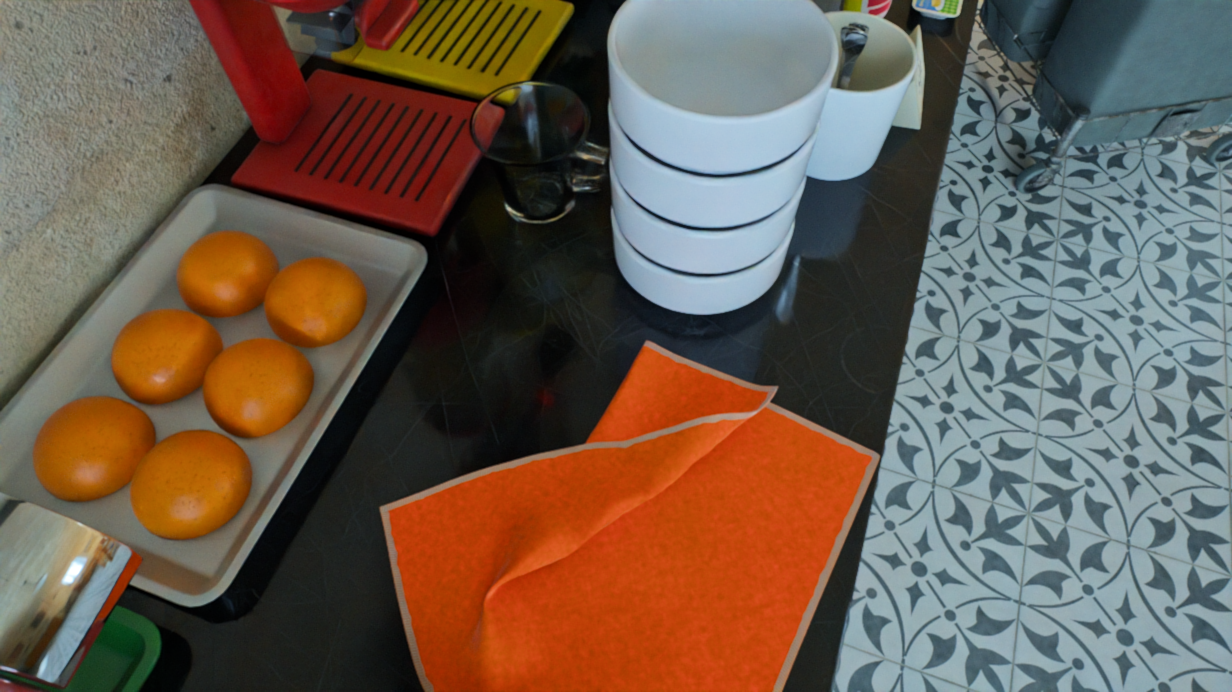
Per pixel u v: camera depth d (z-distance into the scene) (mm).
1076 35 1659
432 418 583
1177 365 1604
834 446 563
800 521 535
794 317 623
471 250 664
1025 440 1525
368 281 644
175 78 657
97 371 605
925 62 775
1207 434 1524
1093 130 1718
